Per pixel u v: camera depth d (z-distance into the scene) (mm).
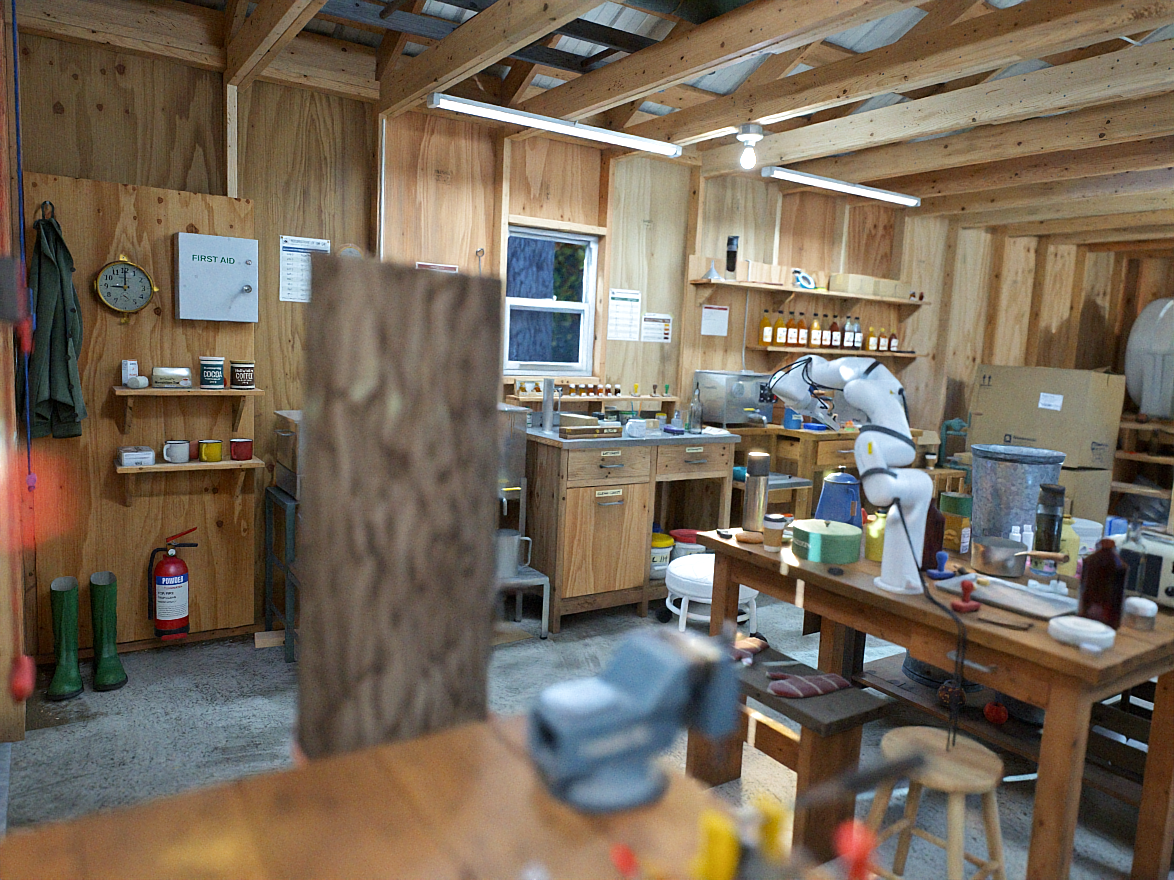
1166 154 3847
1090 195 4716
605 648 3662
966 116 3341
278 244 3577
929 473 5189
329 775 857
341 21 3459
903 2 2231
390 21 2971
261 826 765
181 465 3181
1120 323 7585
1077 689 1740
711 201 4868
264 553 3710
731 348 4967
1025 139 3769
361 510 977
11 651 2591
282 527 3739
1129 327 7571
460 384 996
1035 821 1822
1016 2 4281
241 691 3063
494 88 3990
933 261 6094
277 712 2911
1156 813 2112
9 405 1141
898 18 4212
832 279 5307
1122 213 5194
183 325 3316
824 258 5455
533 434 3885
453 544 1018
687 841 773
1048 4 2453
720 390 4565
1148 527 5774
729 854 686
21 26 2934
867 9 2290
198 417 3390
